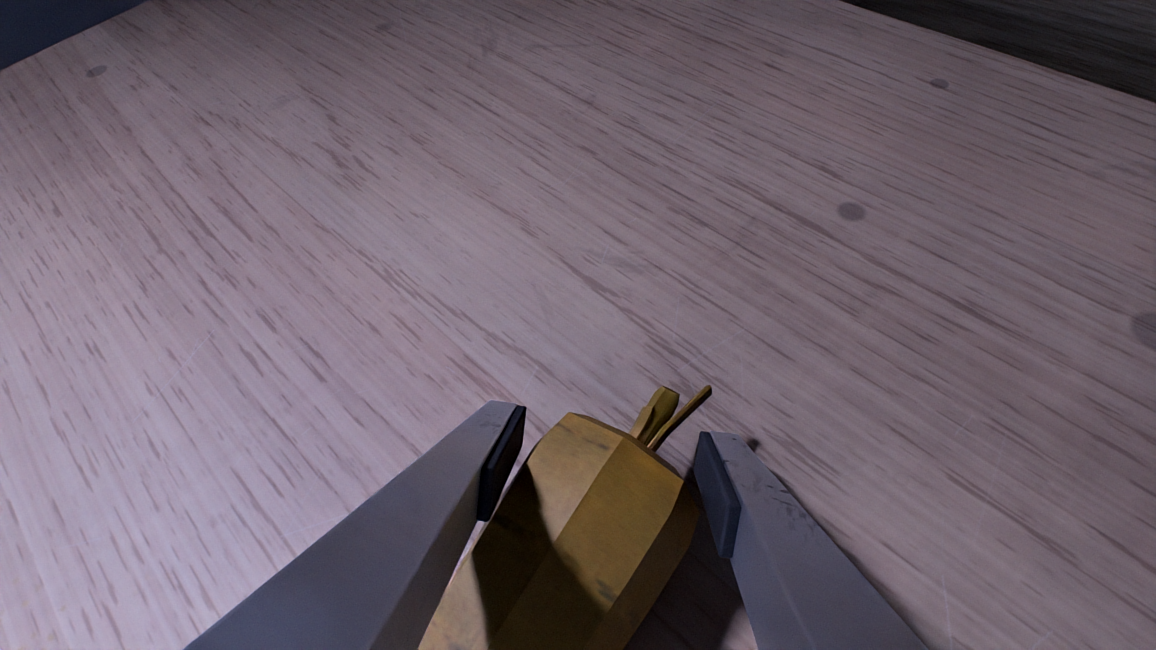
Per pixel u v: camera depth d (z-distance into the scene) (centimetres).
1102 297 14.2
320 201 19.0
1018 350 13.6
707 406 13.6
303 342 15.8
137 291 17.5
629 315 15.3
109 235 19.1
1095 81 23.1
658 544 9.5
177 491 13.7
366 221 18.3
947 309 14.4
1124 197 15.9
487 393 14.4
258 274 17.4
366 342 15.6
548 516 9.5
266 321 16.4
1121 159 16.7
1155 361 13.1
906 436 12.7
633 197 17.7
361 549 6.3
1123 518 11.4
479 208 18.1
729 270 15.8
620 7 24.0
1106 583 10.8
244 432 14.4
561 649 8.8
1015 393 13.0
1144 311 13.9
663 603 11.4
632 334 14.9
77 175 21.2
